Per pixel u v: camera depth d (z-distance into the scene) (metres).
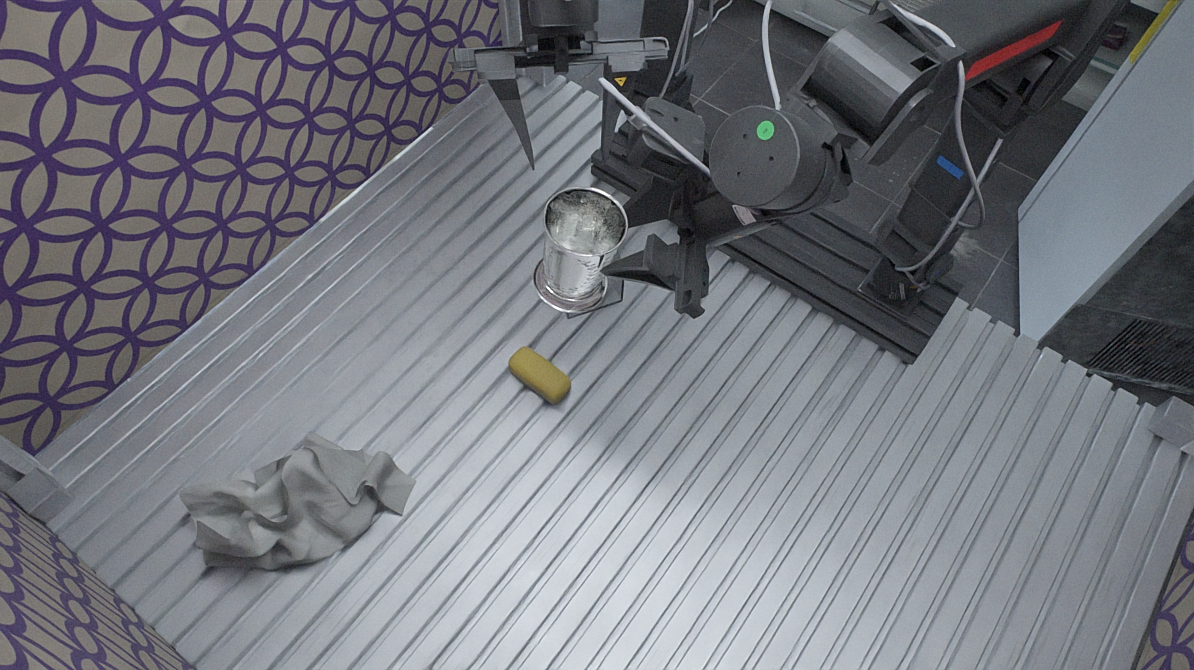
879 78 0.516
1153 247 1.509
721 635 0.858
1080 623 0.883
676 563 0.894
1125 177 1.592
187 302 0.998
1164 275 1.563
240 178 0.960
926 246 0.886
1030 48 0.621
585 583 0.880
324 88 0.992
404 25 1.047
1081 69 0.693
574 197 0.683
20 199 0.759
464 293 1.062
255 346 1.014
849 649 0.855
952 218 0.835
